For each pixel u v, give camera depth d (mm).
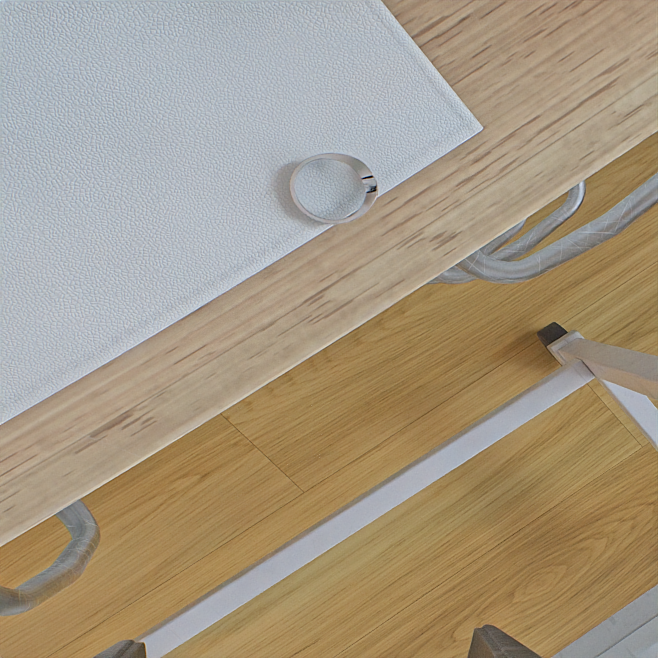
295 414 1053
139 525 1042
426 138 264
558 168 277
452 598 1128
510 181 275
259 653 1092
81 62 245
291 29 253
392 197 269
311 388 1052
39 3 241
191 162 253
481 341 1081
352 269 270
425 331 1066
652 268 1107
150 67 248
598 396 1121
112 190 251
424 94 262
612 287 1101
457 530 1114
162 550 1051
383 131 261
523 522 1129
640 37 275
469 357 1081
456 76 267
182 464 1039
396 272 272
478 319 1076
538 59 270
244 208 257
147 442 267
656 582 1178
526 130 273
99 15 244
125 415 265
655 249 1104
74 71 245
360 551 1095
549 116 274
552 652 1166
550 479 1127
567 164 277
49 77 244
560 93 273
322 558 1088
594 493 1141
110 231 252
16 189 247
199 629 872
